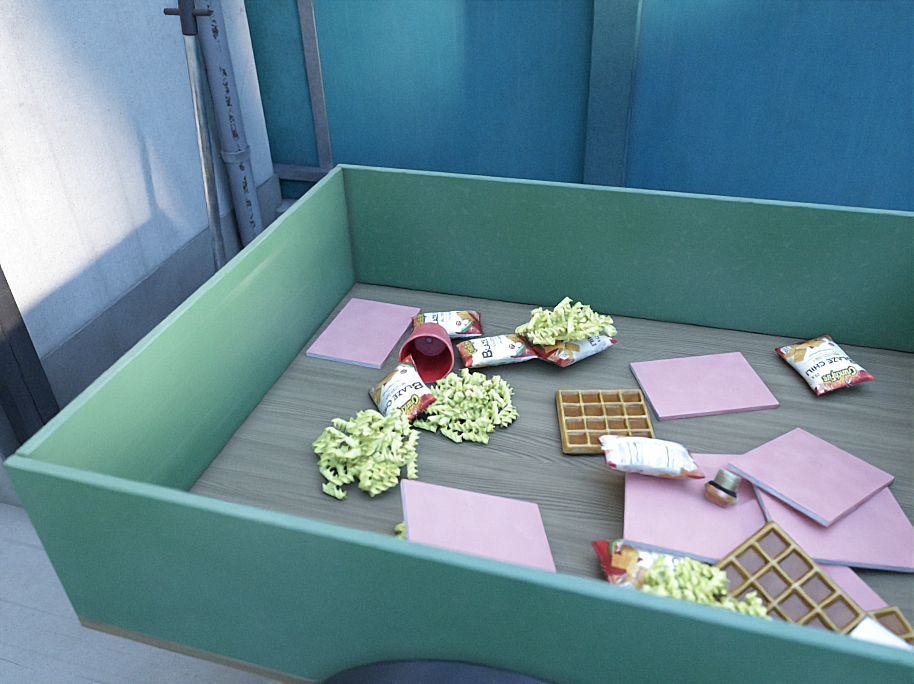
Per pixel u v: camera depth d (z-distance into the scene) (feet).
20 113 5.653
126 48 6.602
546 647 2.662
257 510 2.788
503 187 5.279
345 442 4.532
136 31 6.690
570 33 7.550
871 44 6.858
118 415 3.586
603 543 3.651
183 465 4.148
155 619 3.374
